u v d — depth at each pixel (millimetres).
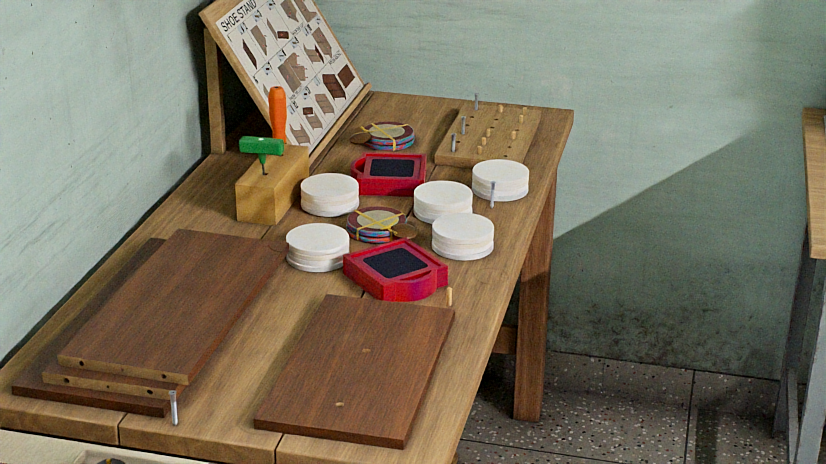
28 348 1900
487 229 2174
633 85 2806
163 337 1838
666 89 2792
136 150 2265
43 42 1907
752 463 2909
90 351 1803
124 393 1769
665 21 2730
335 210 2295
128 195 2254
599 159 2897
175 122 2418
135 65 2221
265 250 2077
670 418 3061
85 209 2100
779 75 2723
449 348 1912
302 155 2370
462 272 2121
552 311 3091
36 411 1758
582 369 3129
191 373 1765
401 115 2733
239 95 2728
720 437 2995
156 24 2284
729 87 2759
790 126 2764
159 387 1755
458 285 2082
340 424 1711
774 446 2967
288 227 2260
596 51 2793
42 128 1933
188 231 2134
